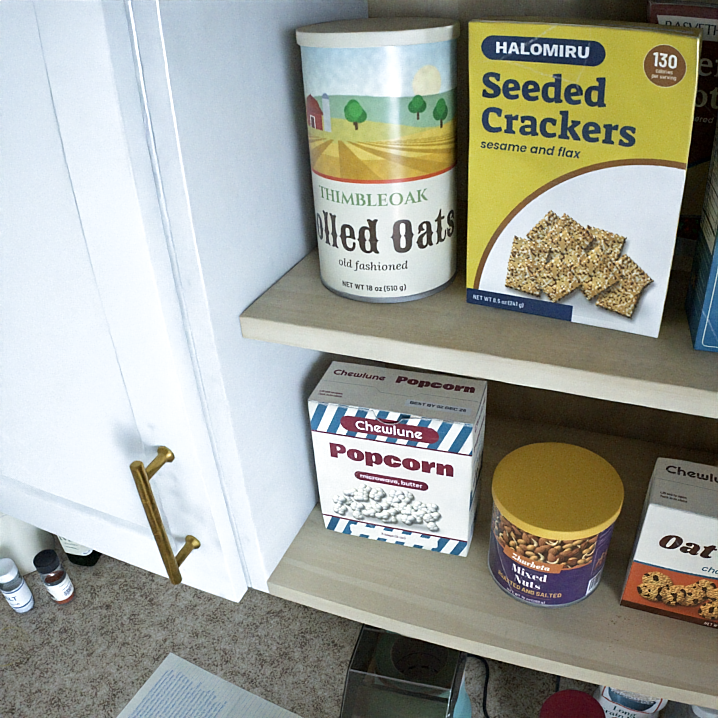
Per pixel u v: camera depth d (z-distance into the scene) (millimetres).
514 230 420
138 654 1034
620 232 390
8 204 433
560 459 550
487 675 976
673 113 341
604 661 488
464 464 531
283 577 579
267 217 481
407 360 431
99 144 367
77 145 373
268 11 429
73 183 390
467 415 518
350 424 545
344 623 1080
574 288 422
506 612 536
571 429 730
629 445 701
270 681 991
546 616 529
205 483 499
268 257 493
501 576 550
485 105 386
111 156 368
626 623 515
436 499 561
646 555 493
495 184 410
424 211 440
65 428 549
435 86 401
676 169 356
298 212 524
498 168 403
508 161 398
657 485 481
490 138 396
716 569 470
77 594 1140
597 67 347
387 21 427
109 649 1042
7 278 475
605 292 414
